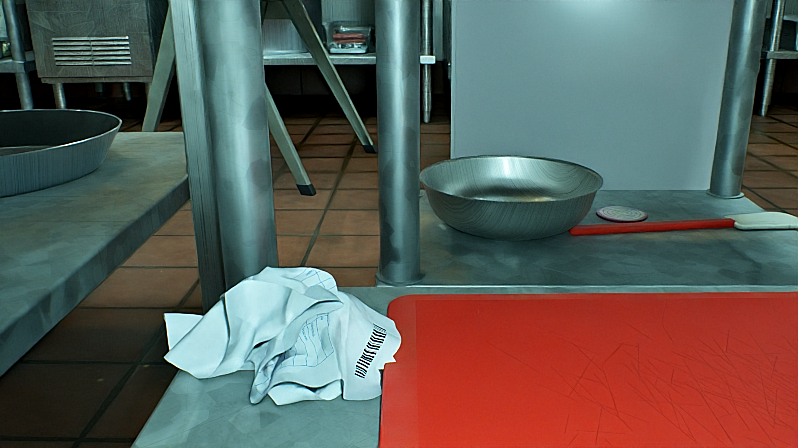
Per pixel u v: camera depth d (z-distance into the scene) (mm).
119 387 829
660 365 417
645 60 1059
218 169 496
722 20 1016
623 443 346
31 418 771
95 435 741
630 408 375
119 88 3051
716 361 420
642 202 970
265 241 515
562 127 1122
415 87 660
